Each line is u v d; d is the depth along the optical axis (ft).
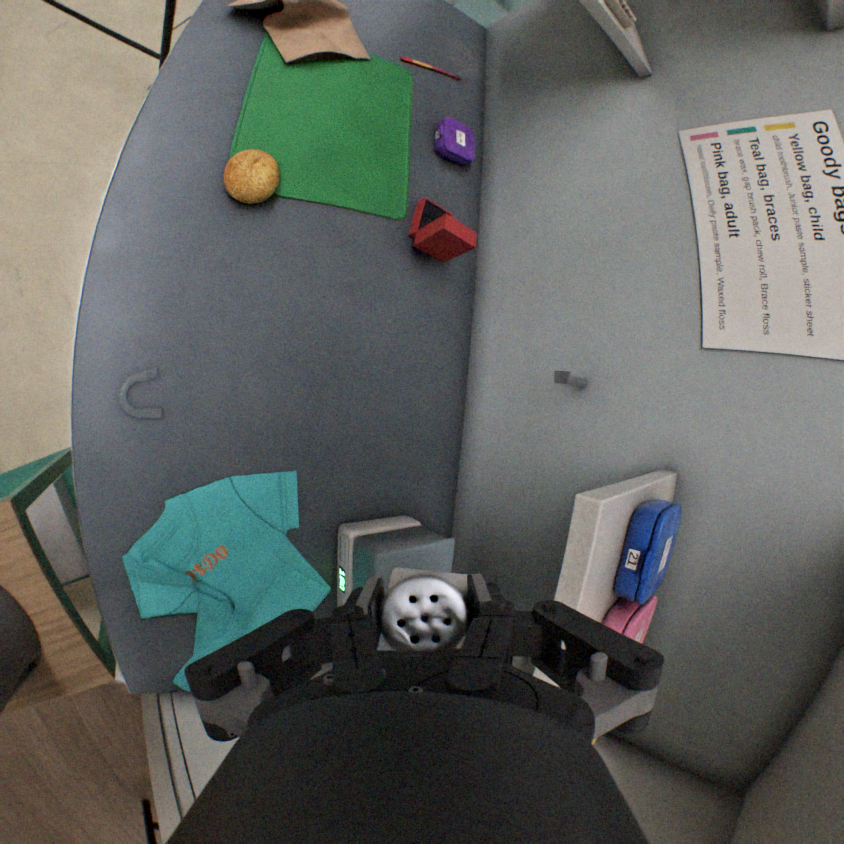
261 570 1.436
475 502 1.983
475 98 1.805
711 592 0.994
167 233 1.032
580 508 0.761
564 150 1.452
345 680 0.235
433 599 0.763
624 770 0.961
